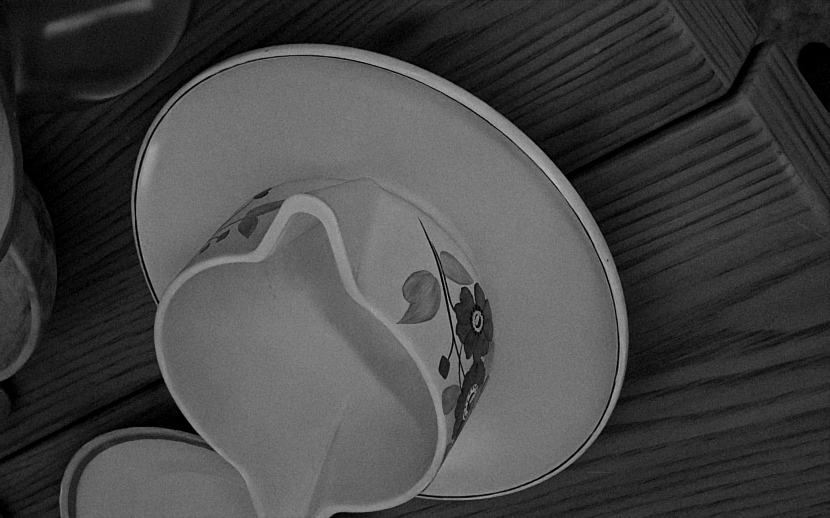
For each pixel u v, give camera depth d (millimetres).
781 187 569
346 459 644
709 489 656
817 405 613
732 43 570
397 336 561
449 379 576
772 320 600
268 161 643
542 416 652
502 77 590
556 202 589
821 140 584
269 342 665
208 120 636
